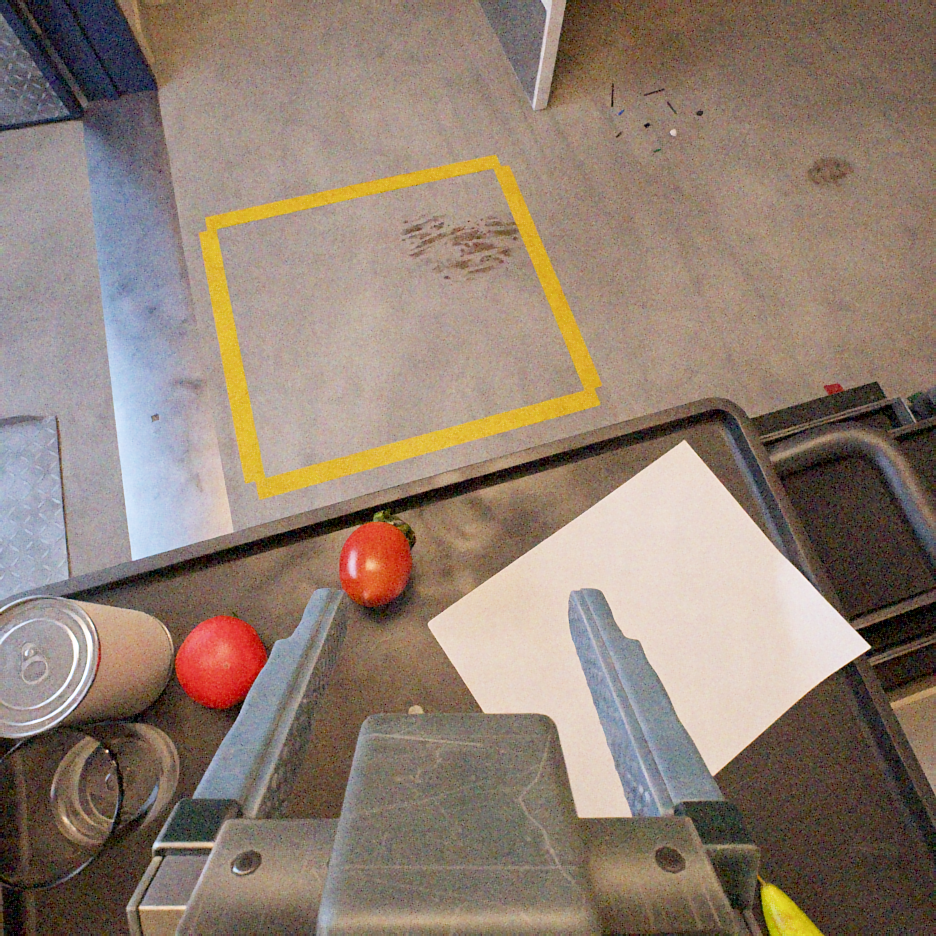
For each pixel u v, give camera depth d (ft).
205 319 5.029
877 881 1.395
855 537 3.518
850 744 1.494
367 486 4.589
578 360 5.025
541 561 1.620
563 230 5.481
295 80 6.001
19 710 1.133
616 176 5.726
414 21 6.359
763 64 6.338
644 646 1.554
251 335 4.993
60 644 1.176
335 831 0.322
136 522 4.413
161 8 6.290
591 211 5.569
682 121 6.008
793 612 1.588
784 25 6.563
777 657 1.557
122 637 1.273
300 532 1.599
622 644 0.563
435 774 0.270
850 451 1.630
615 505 1.681
